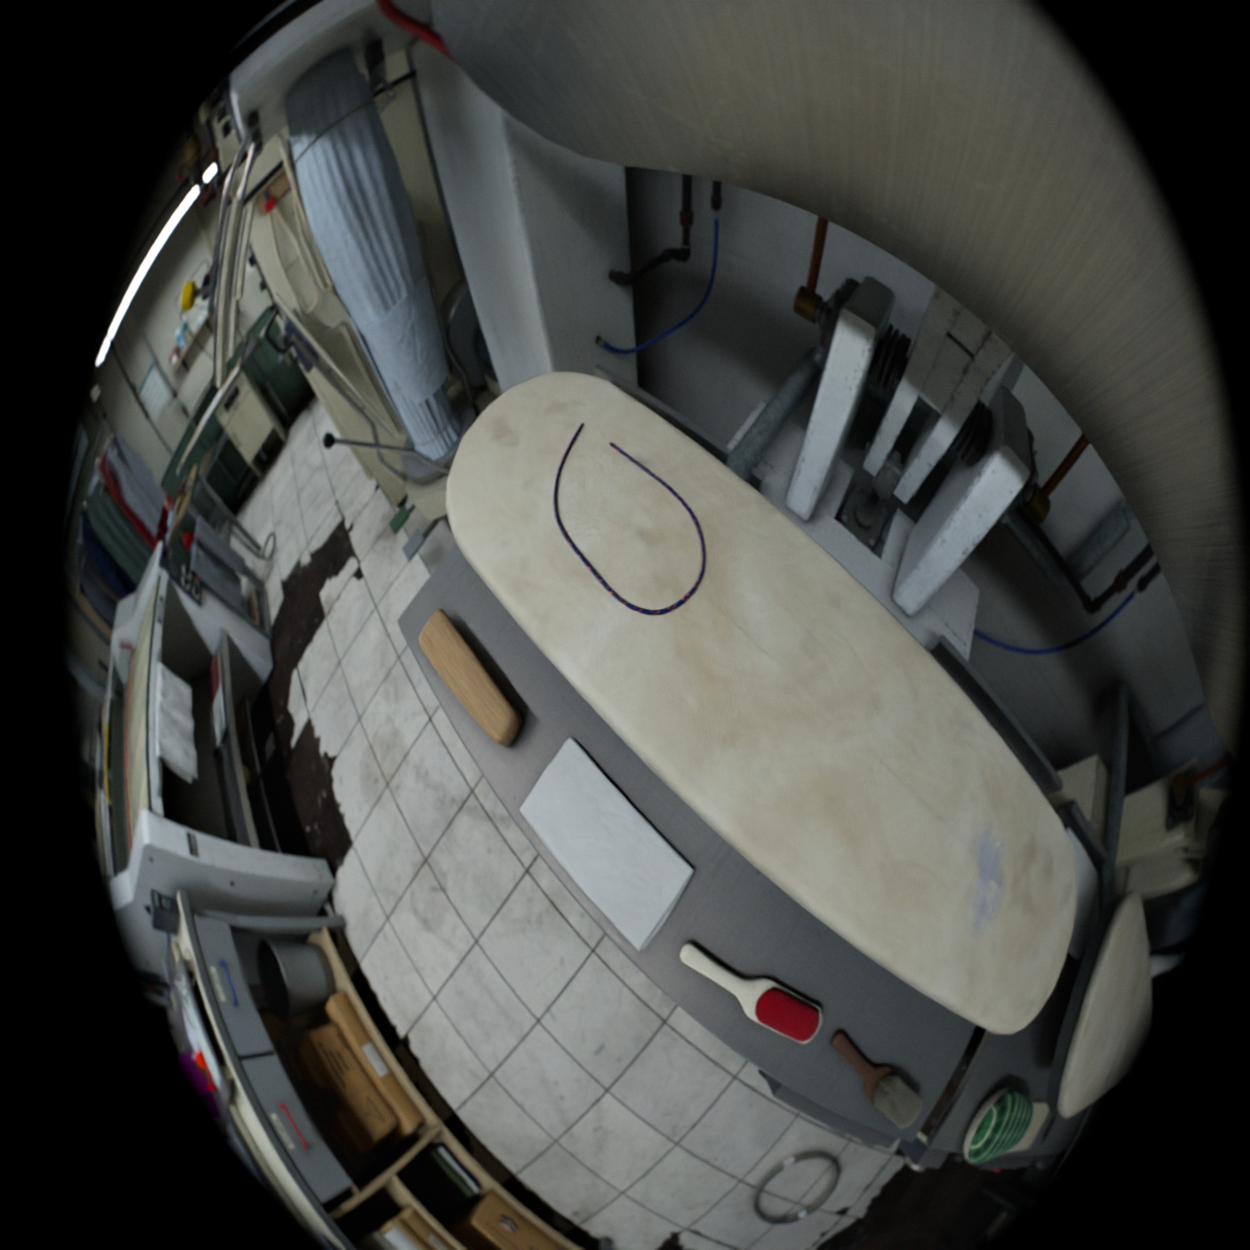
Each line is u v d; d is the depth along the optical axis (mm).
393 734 1296
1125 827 268
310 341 711
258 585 1528
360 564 1628
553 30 145
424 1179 390
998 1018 169
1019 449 292
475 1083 777
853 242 611
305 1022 600
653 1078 835
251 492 2055
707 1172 645
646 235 979
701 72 158
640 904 427
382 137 278
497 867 1124
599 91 212
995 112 51
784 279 800
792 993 365
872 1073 290
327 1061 435
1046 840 238
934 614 594
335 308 939
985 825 264
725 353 1098
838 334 405
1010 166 68
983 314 174
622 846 456
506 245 608
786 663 347
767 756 317
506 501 433
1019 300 132
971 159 88
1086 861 308
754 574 384
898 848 273
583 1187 607
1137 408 68
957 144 88
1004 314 154
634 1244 458
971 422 358
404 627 594
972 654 981
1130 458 94
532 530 415
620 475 439
